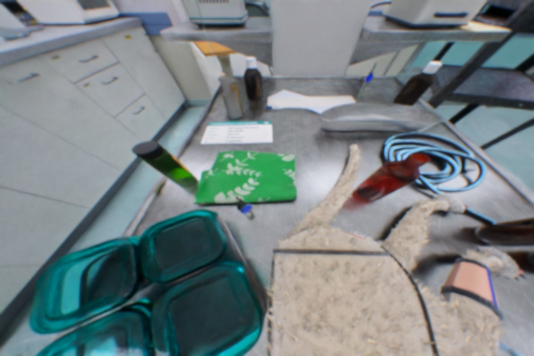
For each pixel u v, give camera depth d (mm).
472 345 101
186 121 1851
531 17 583
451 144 321
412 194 249
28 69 743
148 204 235
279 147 321
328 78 549
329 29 448
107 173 1097
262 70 1219
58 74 842
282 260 123
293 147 321
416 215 202
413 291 103
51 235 836
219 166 282
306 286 99
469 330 108
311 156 304
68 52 879
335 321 87
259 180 253
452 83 818
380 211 231
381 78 545
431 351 89
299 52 501
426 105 414
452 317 110
